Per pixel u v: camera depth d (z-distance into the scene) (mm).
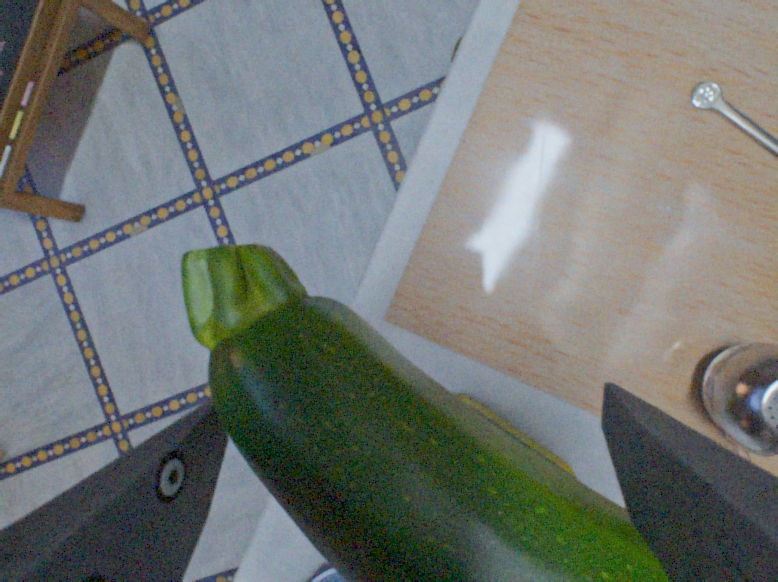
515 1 353
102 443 1354
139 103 1311
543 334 355
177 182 1303
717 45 334
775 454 286
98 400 1352
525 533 80
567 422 356
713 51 335
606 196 347
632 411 87
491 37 356
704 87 333
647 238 344
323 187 1248
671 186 341
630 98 343
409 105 1213
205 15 1279
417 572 79
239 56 1270
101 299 1343
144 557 80
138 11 1305
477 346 362
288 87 1254
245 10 1264
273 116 1262
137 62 1309
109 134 1326
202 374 1308
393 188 1224
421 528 80
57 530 67
